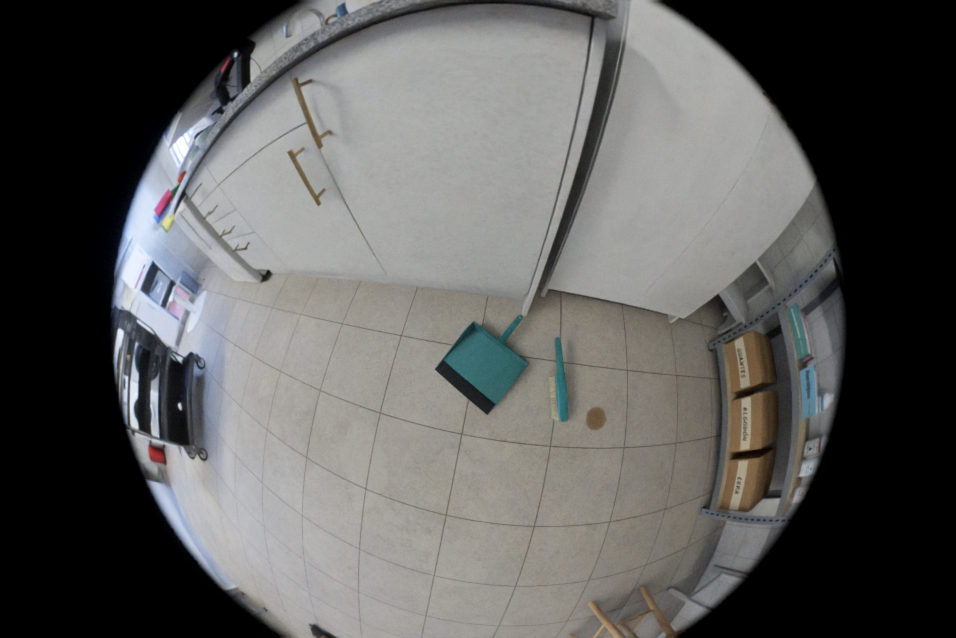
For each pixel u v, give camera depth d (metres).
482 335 0.804
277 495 0.501
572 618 0.263
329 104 0.199
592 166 0.346
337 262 0.697
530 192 0.368
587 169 0.373
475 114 0.243
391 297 0.884
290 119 0.199
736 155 0.131
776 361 0.376
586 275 0.664
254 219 0.469
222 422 0.598
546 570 0.430
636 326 0.806
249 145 0.210
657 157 0.260
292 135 0.237
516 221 0.442
